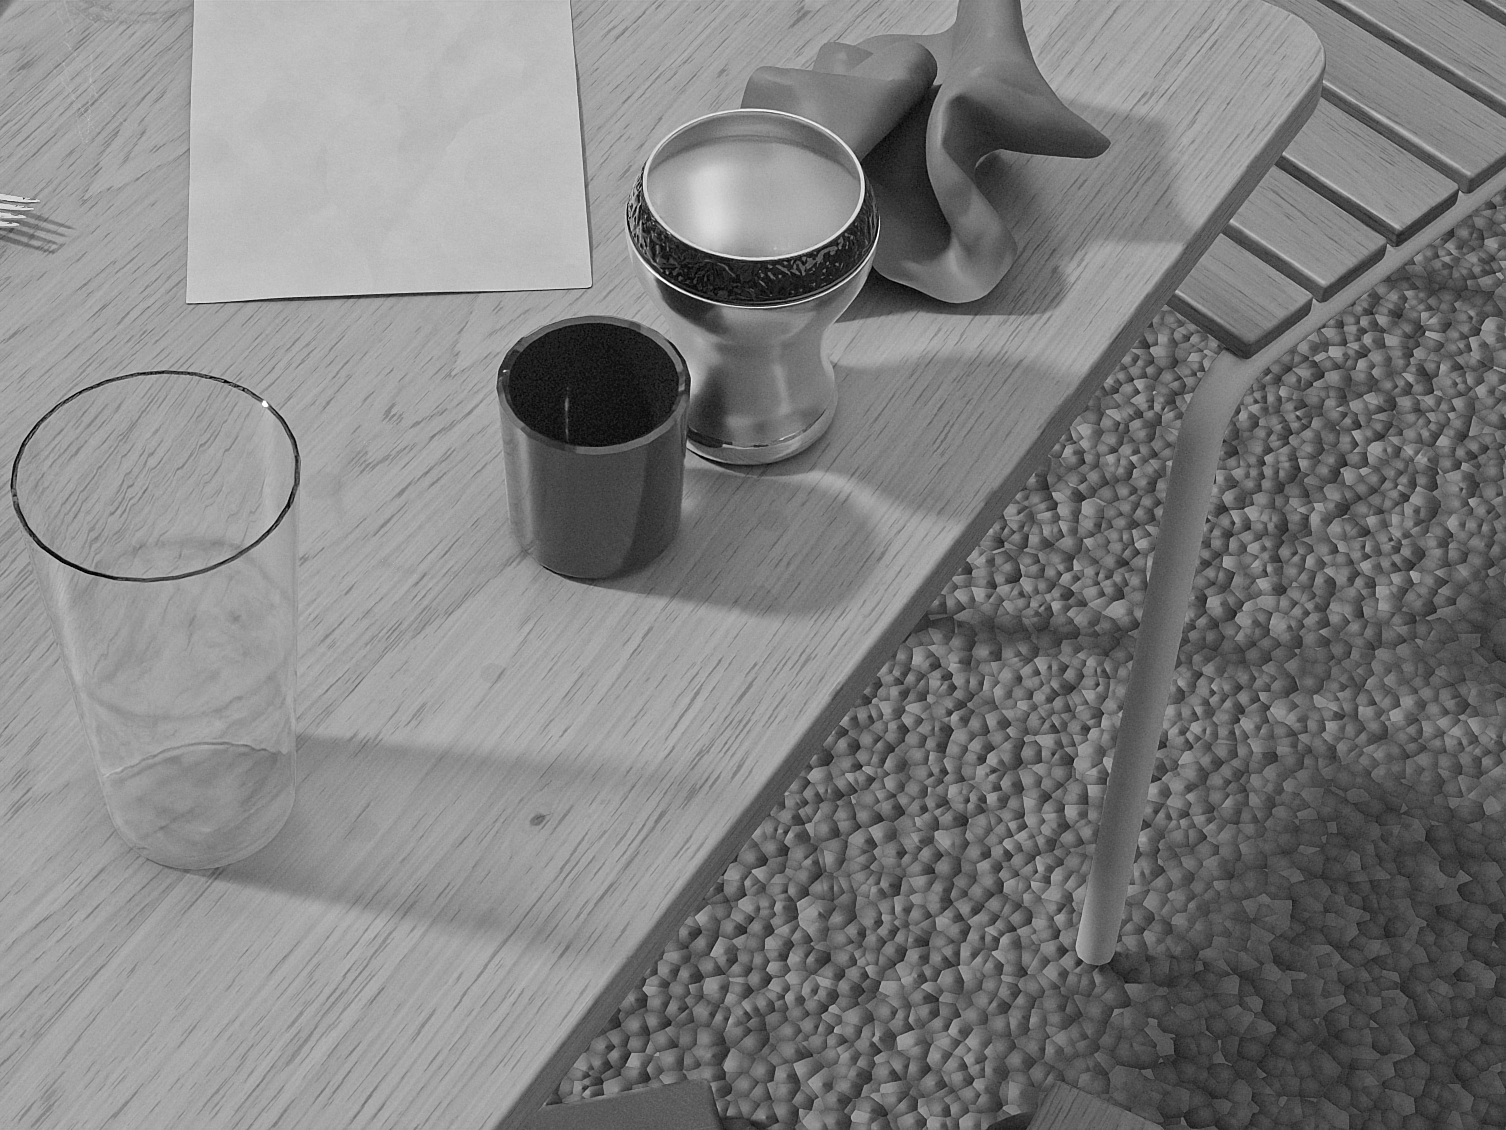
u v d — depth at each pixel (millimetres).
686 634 1217
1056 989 2020
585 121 1385
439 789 1171
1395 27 1873
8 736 1180
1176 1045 1997
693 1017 2001
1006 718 2148
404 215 1346
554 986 1121
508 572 1233
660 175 1242
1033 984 2022
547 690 1199
